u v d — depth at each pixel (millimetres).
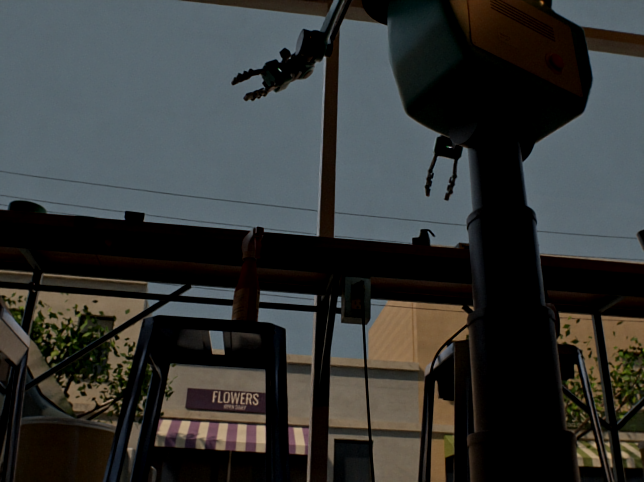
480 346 1031
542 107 1227
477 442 970
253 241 1627
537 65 1210
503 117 1208
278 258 1740
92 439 3577
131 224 1679
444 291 1983
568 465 921
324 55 1920
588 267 1799
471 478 976
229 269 1880
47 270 1879
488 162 1169
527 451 917
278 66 1927
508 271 1060
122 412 1294
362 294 1667
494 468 929
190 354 1655
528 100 1210
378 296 1977
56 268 1885
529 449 918
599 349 1997
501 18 1208
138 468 1528
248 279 1569
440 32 1154
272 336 1387
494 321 1025
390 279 1909
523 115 1252
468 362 1434
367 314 1711
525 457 914
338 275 1792
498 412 967
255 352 1612
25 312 1816
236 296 1572
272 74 1905
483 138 1195
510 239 1084
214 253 1723
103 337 1820
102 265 1886
